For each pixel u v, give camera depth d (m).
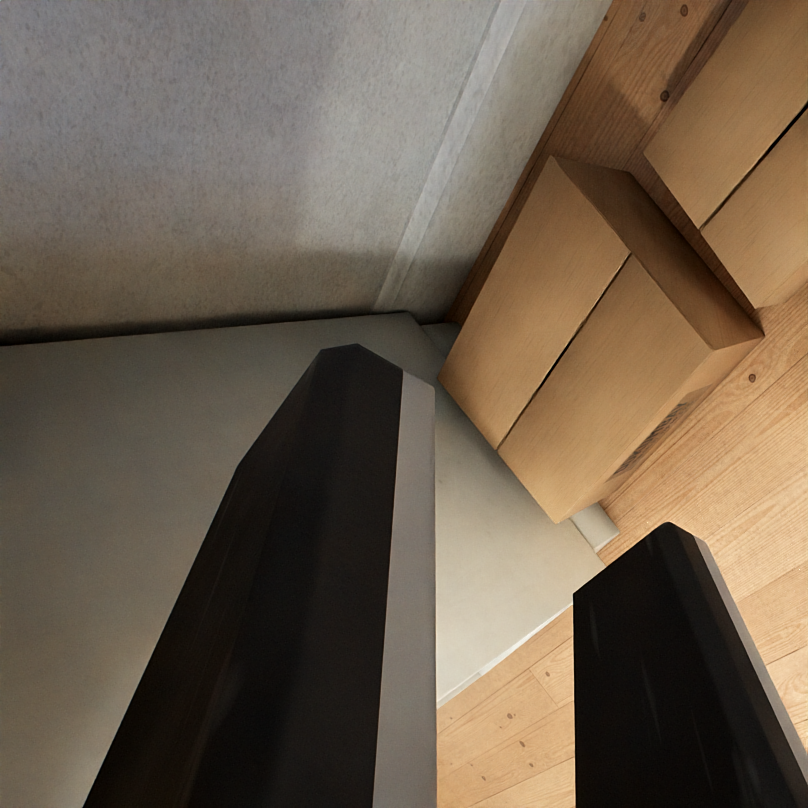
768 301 0.676
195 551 0.597
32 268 0.560
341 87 0.605
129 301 0.651
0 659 0.473
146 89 0.500
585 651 0.075
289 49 0.545
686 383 0.687
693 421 0.875
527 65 0.708
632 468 0.919
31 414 0.566
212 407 0.678
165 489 0.607
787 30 0.551
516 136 0.792
